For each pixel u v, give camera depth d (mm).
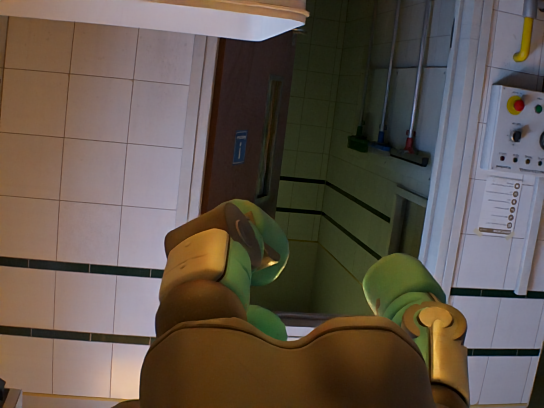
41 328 2129
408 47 3640
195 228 206
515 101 2179
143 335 2197
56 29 1962
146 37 2018
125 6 1051
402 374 157
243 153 2552
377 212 3931
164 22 1068
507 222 2369
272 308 5207
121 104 2043
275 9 714
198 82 2064
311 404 155
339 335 162
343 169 4665
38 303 2111
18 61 1958
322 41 4874
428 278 246
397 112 3701
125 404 186
